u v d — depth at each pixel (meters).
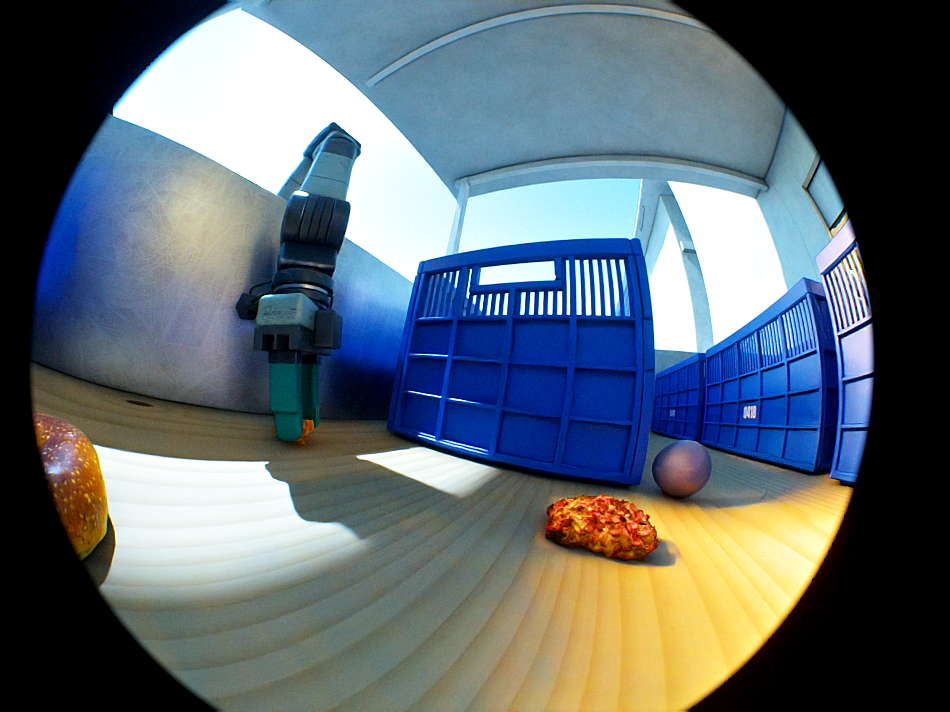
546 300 0.277
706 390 0.445
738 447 0.244
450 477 0.210
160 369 0.136
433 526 0.118
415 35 0.697
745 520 0.054
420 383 0.352
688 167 1.172
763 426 0.167
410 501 0.146
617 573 0.065
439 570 0.078
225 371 0.218
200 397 0.186
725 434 0.312
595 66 0.699
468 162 2.439
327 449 0.216
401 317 0.514
